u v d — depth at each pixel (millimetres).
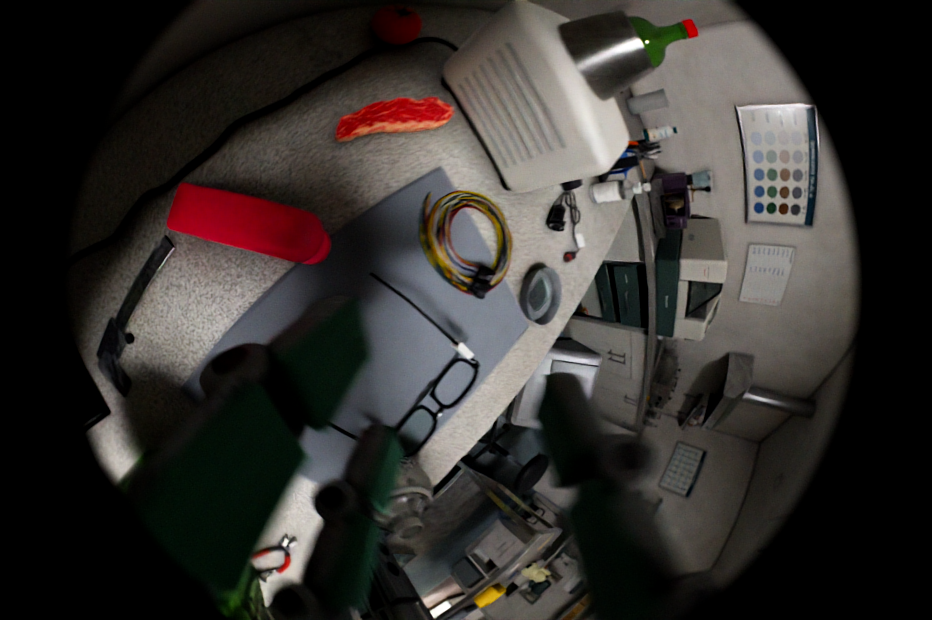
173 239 96
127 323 66
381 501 55
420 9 174
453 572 1849
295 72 127
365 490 51
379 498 53
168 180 82
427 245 231
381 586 301
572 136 171
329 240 177
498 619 1029
